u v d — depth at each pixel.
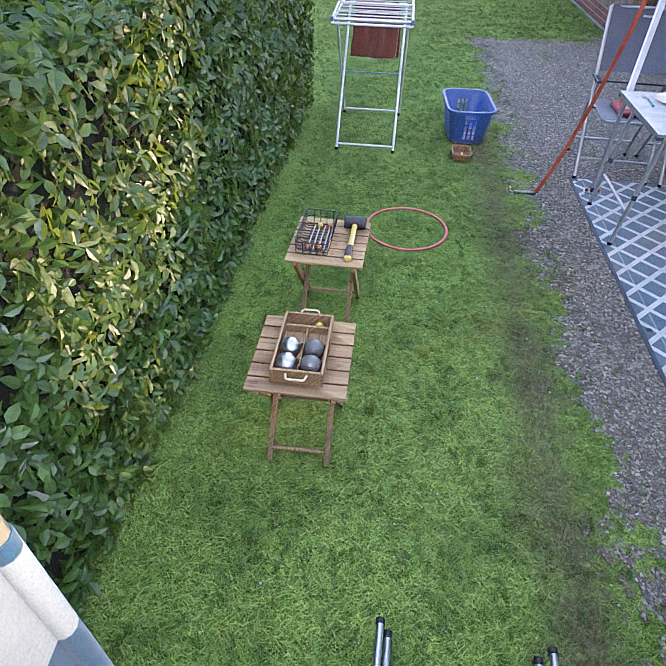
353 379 2.387
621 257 3.167
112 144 1.675
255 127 2.974
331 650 1.572
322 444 2.121
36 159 1.228
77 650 0.604
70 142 1.318
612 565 1.780
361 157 4.149
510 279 2.983
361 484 1.989
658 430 2.208
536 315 2.751
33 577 0.498
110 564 1.747
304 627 1.617
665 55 3.652
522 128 4.669
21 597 0.504
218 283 2.732
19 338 1.294
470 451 2.108
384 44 4.291
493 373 2.434
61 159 1.344
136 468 1.813
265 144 3.420
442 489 1.981
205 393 2.307
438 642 1.594
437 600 1.684
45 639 0.551
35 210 1.337
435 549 1.808
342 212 3.503
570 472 2.047
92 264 1.538
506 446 2.132
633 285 2.959
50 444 1.354
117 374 1.611
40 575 0.508
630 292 2.910
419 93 5.284
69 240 1.381
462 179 3.901
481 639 1.602
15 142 1.151
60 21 1.246
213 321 2.549
